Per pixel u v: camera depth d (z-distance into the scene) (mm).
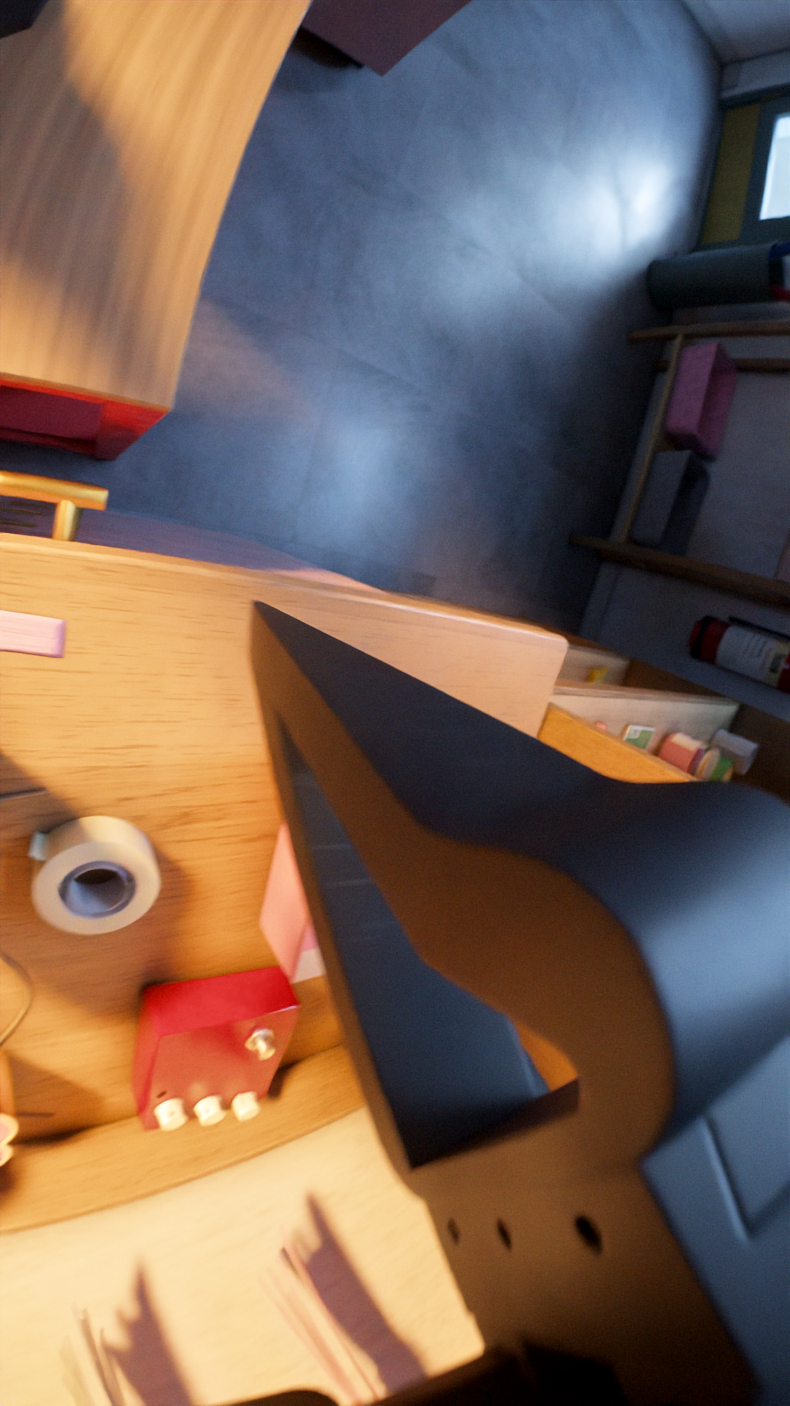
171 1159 252
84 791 182
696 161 1267
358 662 55
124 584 164
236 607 194
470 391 1193
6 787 161
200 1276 192
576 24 774
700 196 1358
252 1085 277
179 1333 154
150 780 199
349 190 792
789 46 839
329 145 719
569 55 829
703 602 1526
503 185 962
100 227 165
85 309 181
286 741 61
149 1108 227
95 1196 208
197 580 180
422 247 942
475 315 1101
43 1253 166
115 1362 123
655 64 963
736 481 1418
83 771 179
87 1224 196
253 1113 270
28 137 122
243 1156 273
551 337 1265
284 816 63
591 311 1307
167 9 113
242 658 205
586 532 1711
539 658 332
